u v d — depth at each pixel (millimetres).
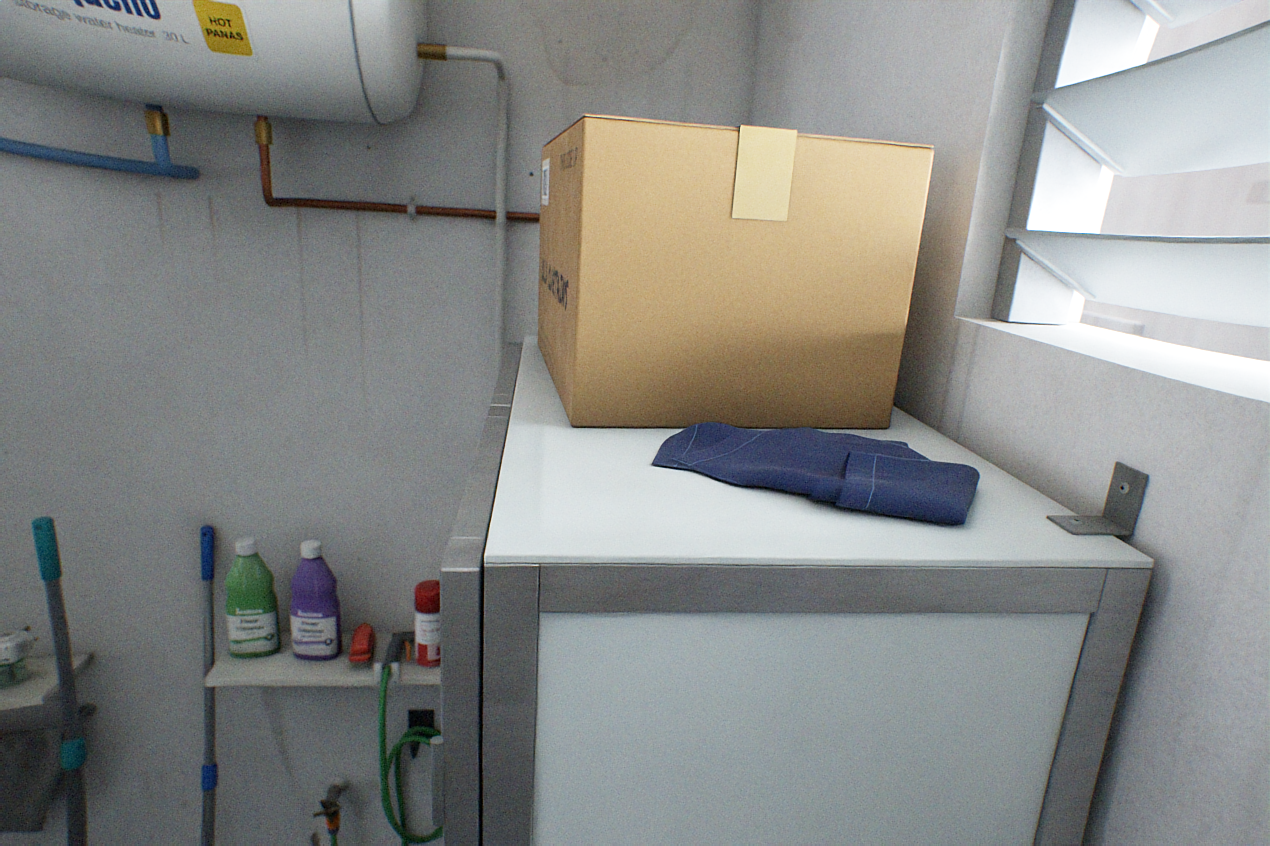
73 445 1553
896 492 502
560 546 431
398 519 1674
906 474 549
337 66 1109
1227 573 437
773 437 616
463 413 1621
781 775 486
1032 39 667
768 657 460
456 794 461
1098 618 473
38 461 1555
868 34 948
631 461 583
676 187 616
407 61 1174
